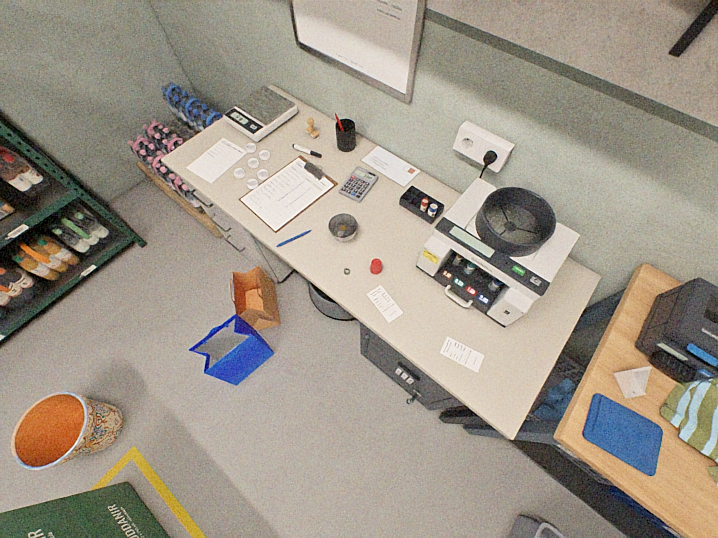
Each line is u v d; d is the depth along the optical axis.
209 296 1.821
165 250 1.957
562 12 0.635
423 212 1.099
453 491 1.406
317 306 1.740
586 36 0.637
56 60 1.526
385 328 0.958
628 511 1.189
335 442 1.493
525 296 0.842
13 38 1.378
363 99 1.169
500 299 0.869
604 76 0.664
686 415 0.705
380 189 1.195
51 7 1.412
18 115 1.533
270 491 1.407
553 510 1.374
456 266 1.020
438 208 1.147
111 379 1.619
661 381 0.755
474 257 0.869
